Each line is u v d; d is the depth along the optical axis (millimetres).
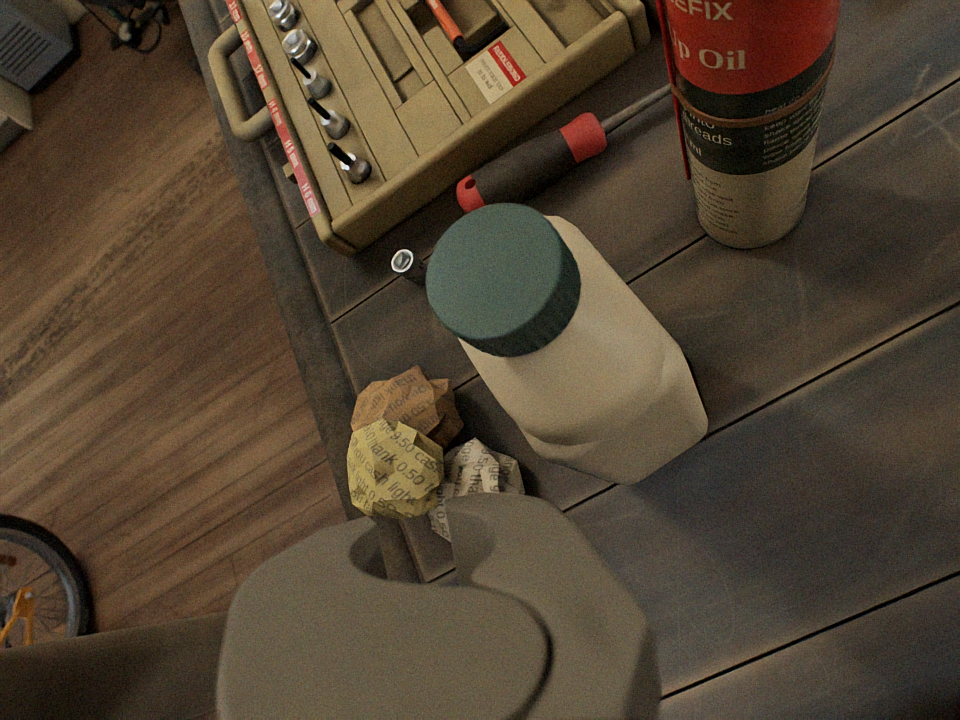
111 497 1779
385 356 415
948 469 267
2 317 2321
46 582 1797
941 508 264
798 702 267
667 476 316
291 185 506
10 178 2612
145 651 423
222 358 1742
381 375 412
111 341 1988
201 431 1697
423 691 76
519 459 353
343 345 434
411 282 423
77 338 2074
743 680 277
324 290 457
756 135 233
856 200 313
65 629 1597
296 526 1469
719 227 318
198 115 2136
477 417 372
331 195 439
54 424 1995
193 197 2015
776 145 240
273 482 1537
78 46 2671
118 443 1833
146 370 1872
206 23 633
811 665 268
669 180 361
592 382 178
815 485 287
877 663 259
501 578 103
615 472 254
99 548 1741
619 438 205
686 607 296
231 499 1581
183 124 2161
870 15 337
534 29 400
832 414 292
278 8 516
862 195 313
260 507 1533
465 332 158
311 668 86
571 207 385
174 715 437
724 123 229
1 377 2208
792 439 296
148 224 2082
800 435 295
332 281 456
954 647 250
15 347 2224
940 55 315
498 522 129
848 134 324
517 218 161
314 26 503
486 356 194
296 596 110
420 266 401
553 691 72
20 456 2026
